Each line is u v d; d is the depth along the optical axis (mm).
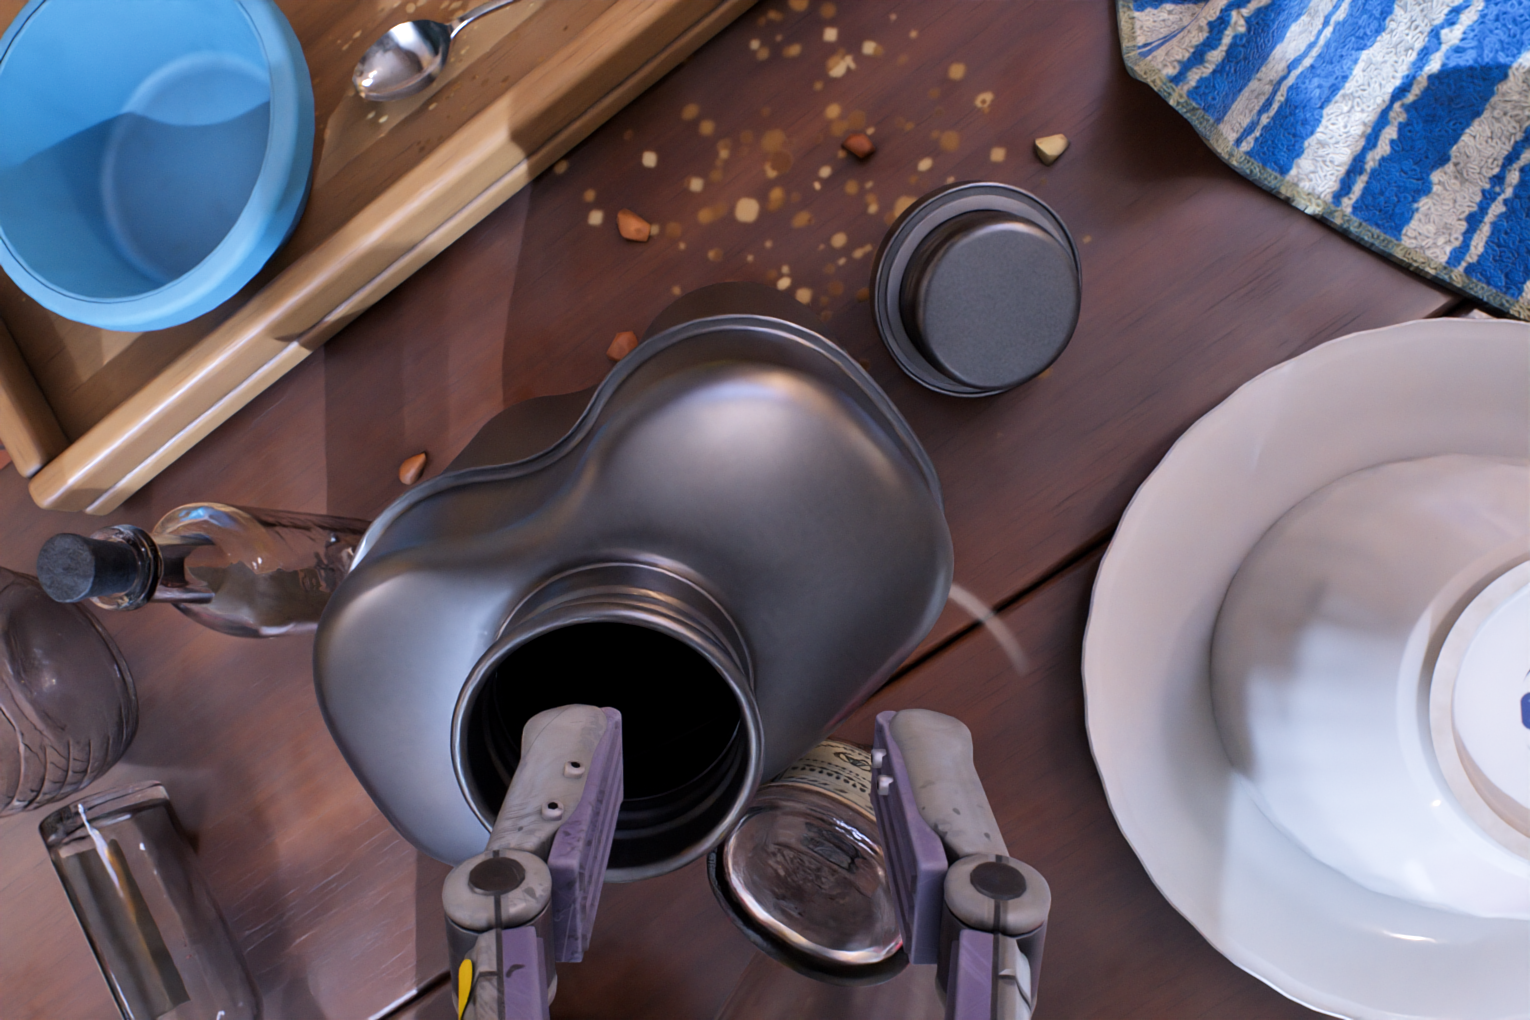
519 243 379
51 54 357
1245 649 300
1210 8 302
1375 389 314
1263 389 315
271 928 394
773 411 210
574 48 338
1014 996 117
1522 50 299
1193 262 340
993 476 350
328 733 391
